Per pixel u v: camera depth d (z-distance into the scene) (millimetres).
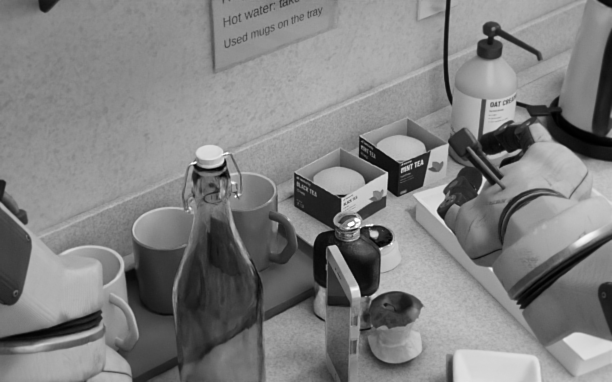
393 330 1103
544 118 1567
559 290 633
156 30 1194
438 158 1410
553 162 796
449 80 1573
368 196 1340
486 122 1409
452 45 1564
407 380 1113
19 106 1118
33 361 554
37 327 539
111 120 1207
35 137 1149
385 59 1478
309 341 1165
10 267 501
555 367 1128
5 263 497
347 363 1046
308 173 1373
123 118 1217
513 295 674
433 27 1517
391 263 1266
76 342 567
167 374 1123
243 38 1281
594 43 1421
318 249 1143
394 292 1121
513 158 950
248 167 1369
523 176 789
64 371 562
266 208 1213
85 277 573
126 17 1159
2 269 494
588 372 1122
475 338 1167
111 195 1255
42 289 535
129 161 1251
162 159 1284
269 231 1234
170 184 1291
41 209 1196
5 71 1089
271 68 1339
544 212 702
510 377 1076
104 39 1153
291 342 1163
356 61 1440
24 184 1166
